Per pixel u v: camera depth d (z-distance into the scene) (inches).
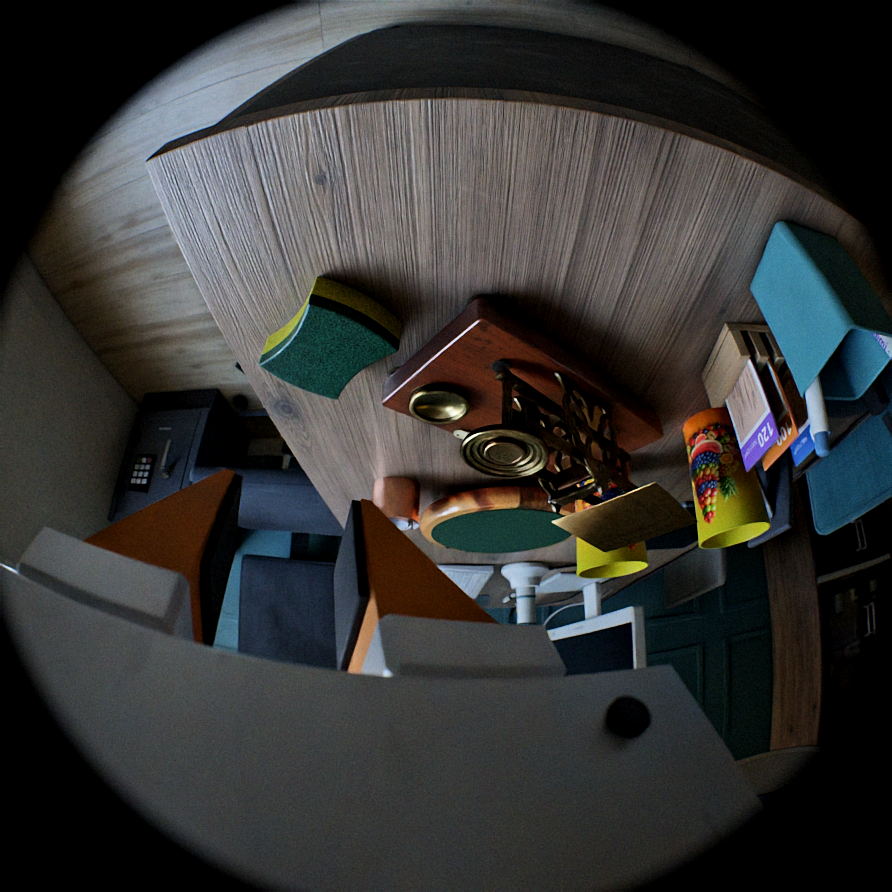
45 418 41.10
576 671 40.57
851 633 54.85
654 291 10.31
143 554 2.13
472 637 2.37
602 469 11.54
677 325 11.37
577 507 18.65
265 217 8.35
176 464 56.43
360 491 22.56
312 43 20.27
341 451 18.65
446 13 18.69
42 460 40.63
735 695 54.56
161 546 2.27
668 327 11.49
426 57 10.19
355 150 7.06
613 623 35.34
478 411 13.81
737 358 10.52
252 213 8.19
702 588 38.85
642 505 12.14
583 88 8.28
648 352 12.59
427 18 19.14
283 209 8.23
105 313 44.72
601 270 9.89
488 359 11.55
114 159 24.91
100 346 50.56
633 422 14.20
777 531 15.72
